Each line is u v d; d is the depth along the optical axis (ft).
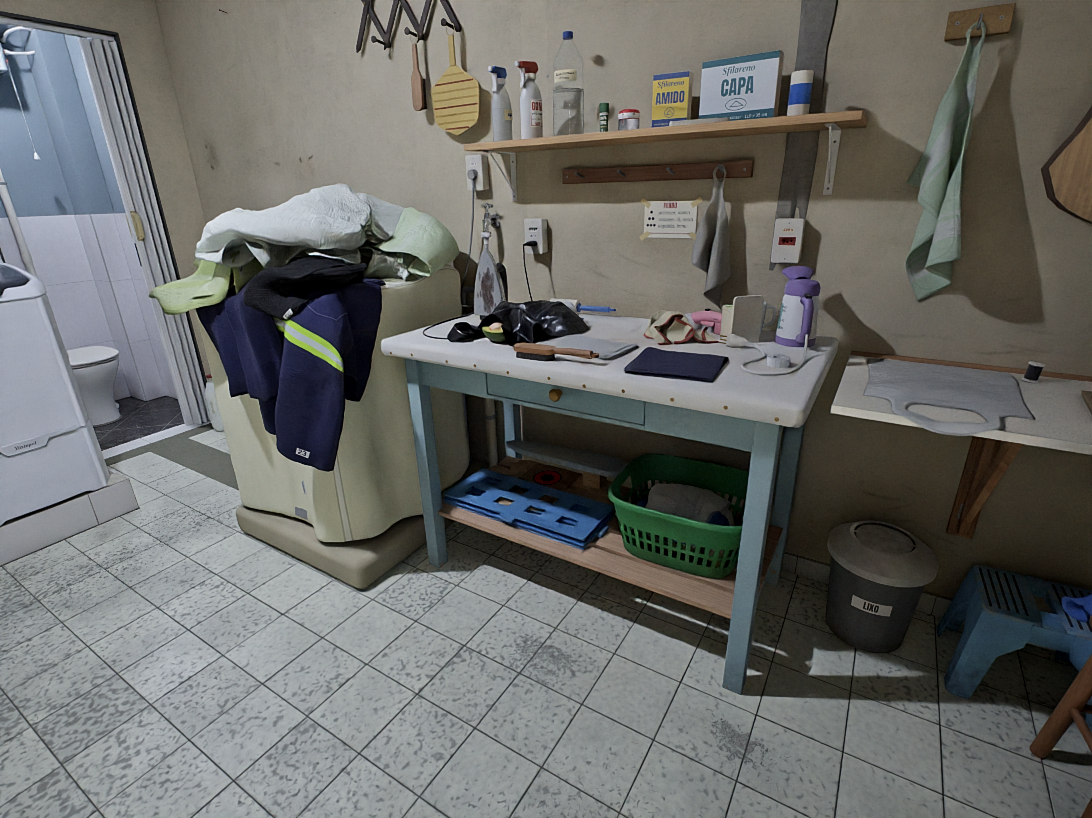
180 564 6.613
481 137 6.528
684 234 5.627
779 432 3.834
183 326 10.237
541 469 6.982
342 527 6.141
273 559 6.667
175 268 9.899
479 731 4.457
